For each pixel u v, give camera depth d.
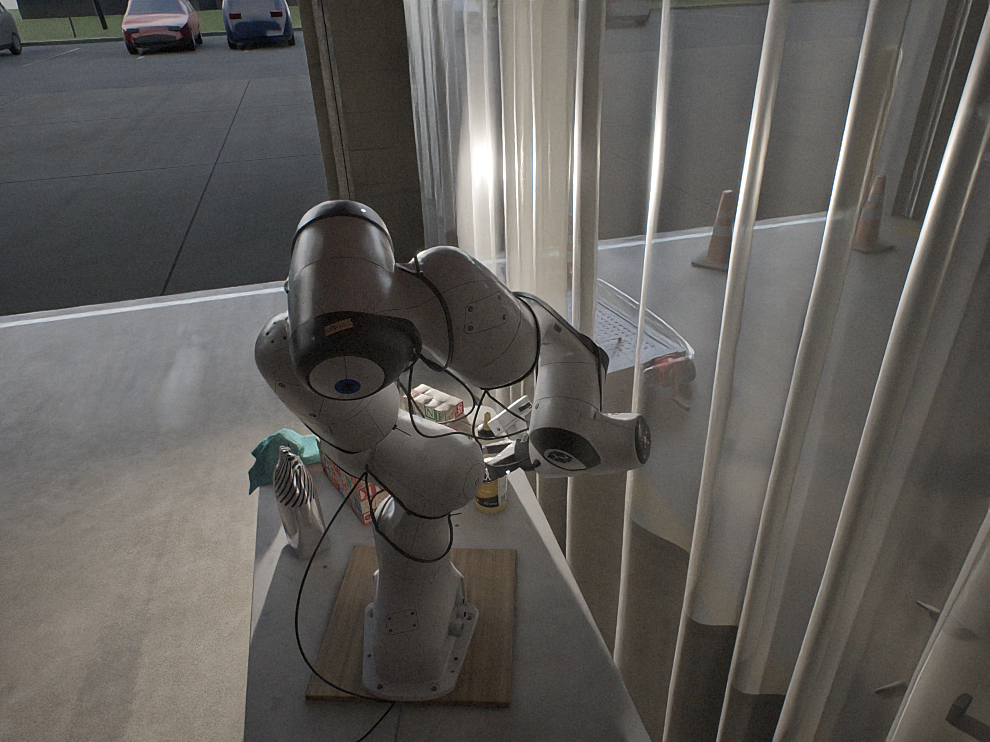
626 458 0.935
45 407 3.132
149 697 1.836
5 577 2.231
